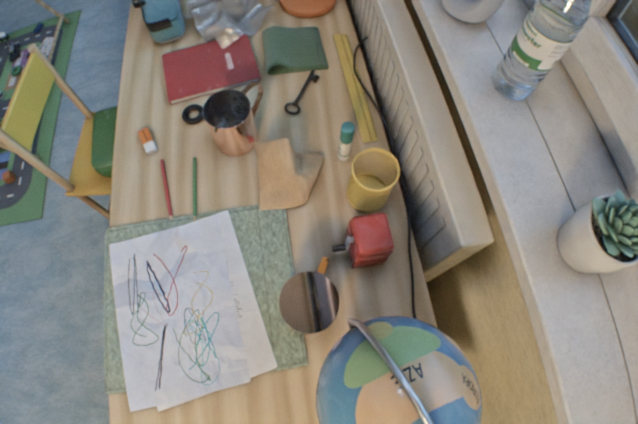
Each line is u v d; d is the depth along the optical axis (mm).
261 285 595
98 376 1108
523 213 406
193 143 694
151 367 545
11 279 1212
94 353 1133
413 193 668
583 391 337
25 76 736
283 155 598
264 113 720
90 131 1015
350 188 614
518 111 457
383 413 316
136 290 587
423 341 359
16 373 1096
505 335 611
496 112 456
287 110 715
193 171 665
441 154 559
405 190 666
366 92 734
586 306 368
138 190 657
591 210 336
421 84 608
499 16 524
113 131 927
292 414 531
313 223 639
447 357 349
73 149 1407
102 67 1565
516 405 592
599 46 394
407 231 636
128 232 624
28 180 1350
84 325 1164
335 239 629
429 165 577
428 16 518
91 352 1134
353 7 877
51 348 1133
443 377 330
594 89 421
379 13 690
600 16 396
